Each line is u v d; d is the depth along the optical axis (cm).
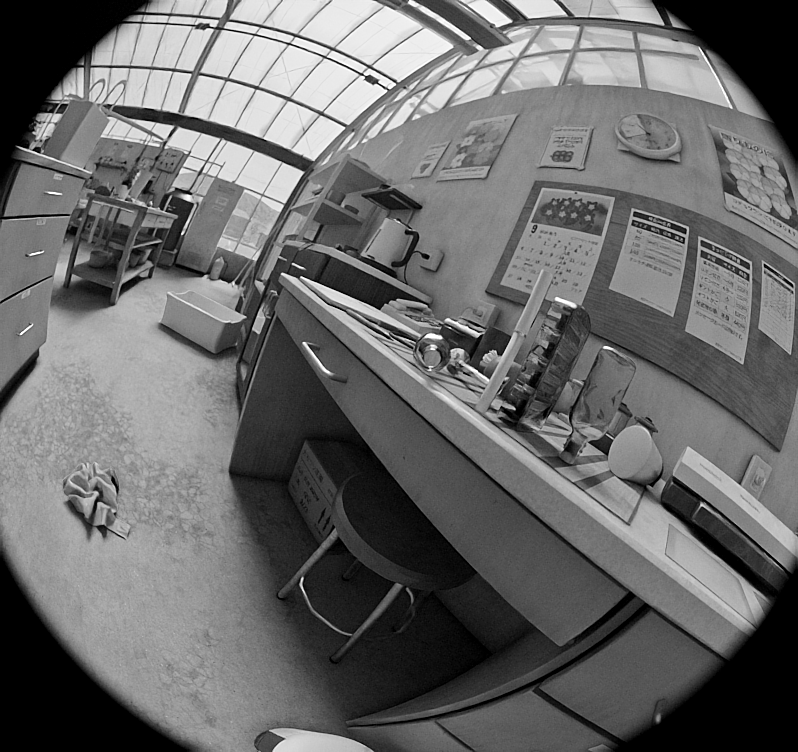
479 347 68.8
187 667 18.5
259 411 93.1
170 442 87.8
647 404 54.3
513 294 91.1
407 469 29.1
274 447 101.0
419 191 152.0
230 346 207.5
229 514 76.9
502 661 28.9
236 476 95.6
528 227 91.3
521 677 12.8
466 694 16.7
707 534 14.2
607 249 68.0
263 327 131.8
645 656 5.3
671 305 51.2
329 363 46.6
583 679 7.8
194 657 23.0
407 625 50.6
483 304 96.2
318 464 93.3
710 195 36.7
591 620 11.3
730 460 30.4
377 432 34.0
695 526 16.5
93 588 17.0
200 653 25.4
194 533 60.9
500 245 101.3
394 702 32.7
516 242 94.1
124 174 244.1
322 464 92.1
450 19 96.3
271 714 17.3
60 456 37.3
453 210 125.9
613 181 67.7
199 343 179.1
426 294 125.2
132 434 75.6
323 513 86.7
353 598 68.9
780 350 19.3
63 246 145.2
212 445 102.8
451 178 132.4
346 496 49.7
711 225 38.3
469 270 110.2
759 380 25.9
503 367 25.6
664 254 53.1
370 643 53.4
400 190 135.8
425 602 76.7
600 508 15.2
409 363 34.4
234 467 95.0
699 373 42.8
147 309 176.5
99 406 70.9
